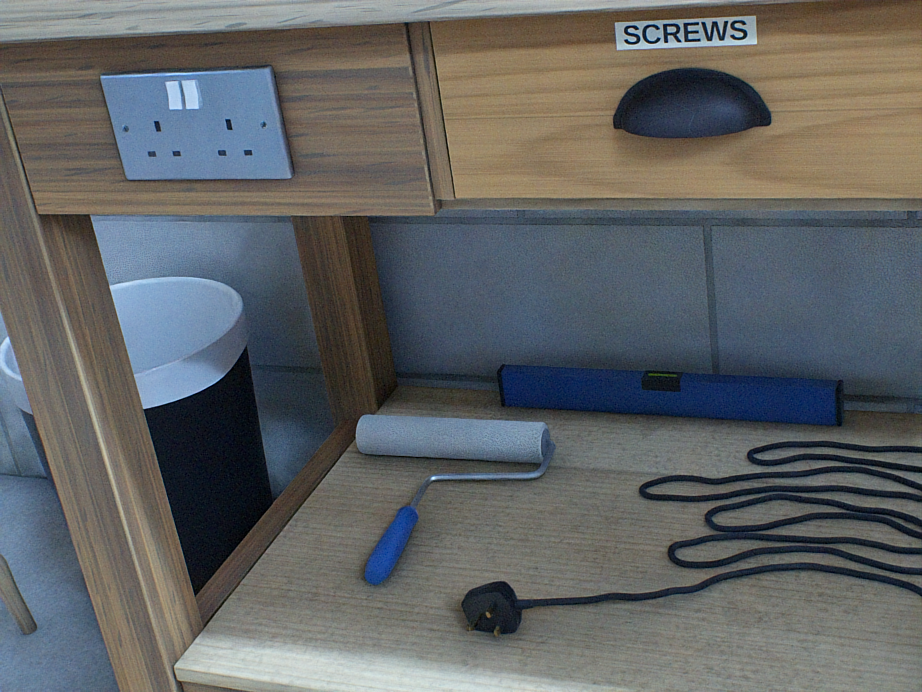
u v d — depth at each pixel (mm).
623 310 1699
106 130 1082
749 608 1319
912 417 1584
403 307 1812
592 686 1252
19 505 2146
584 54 917
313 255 1704
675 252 1639
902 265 1549
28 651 1803
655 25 890
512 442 1588
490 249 1725
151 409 1642
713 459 1563
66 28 1007
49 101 1088
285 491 1665
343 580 1453
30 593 1923
